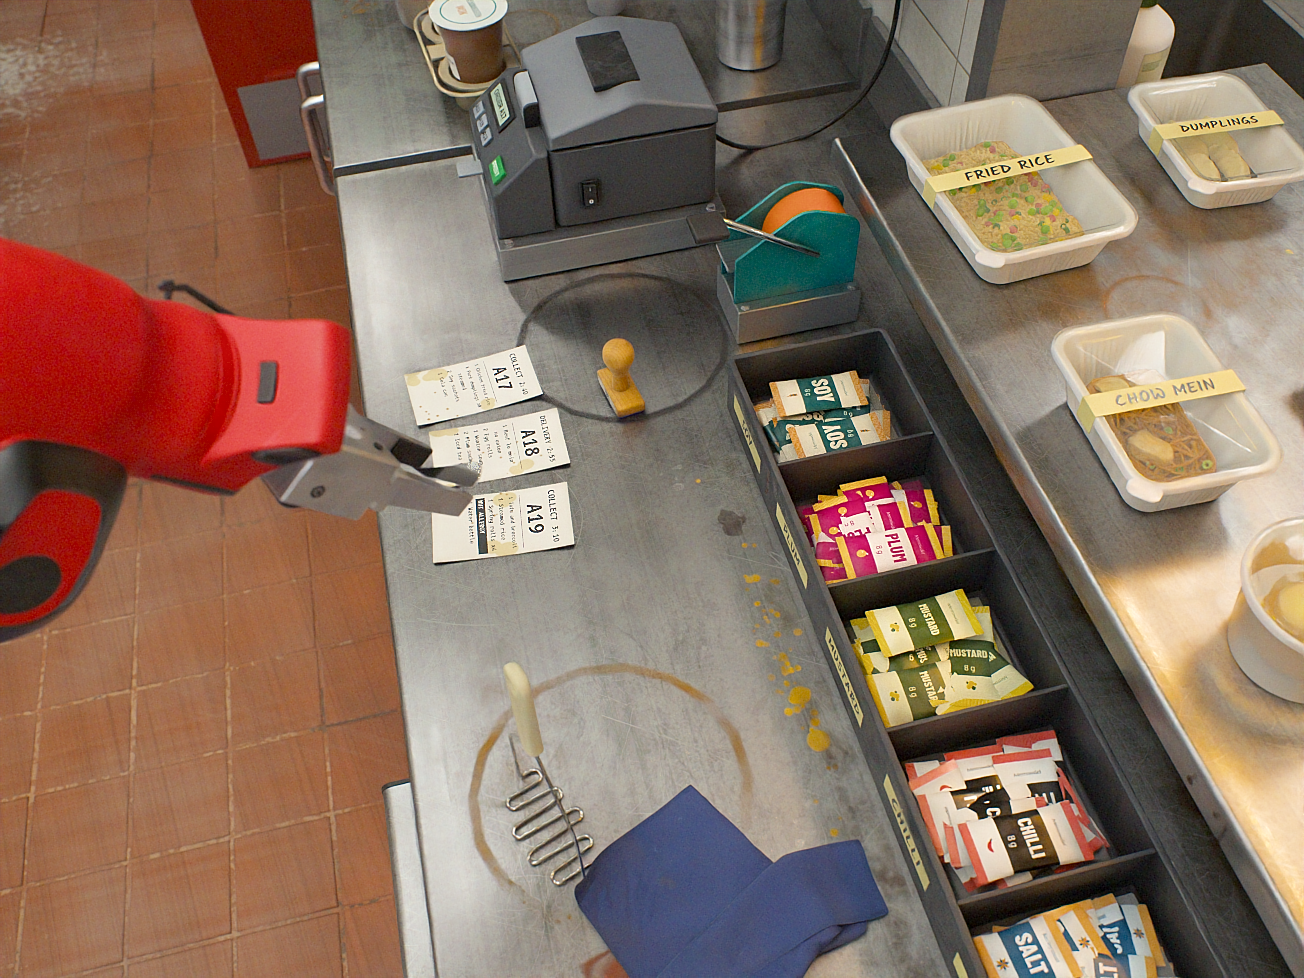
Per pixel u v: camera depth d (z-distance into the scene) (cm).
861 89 156.1
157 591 217.9
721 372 124.3
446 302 132.0
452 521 112.6
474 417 121.1
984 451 116.7
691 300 131.3
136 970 175.5
